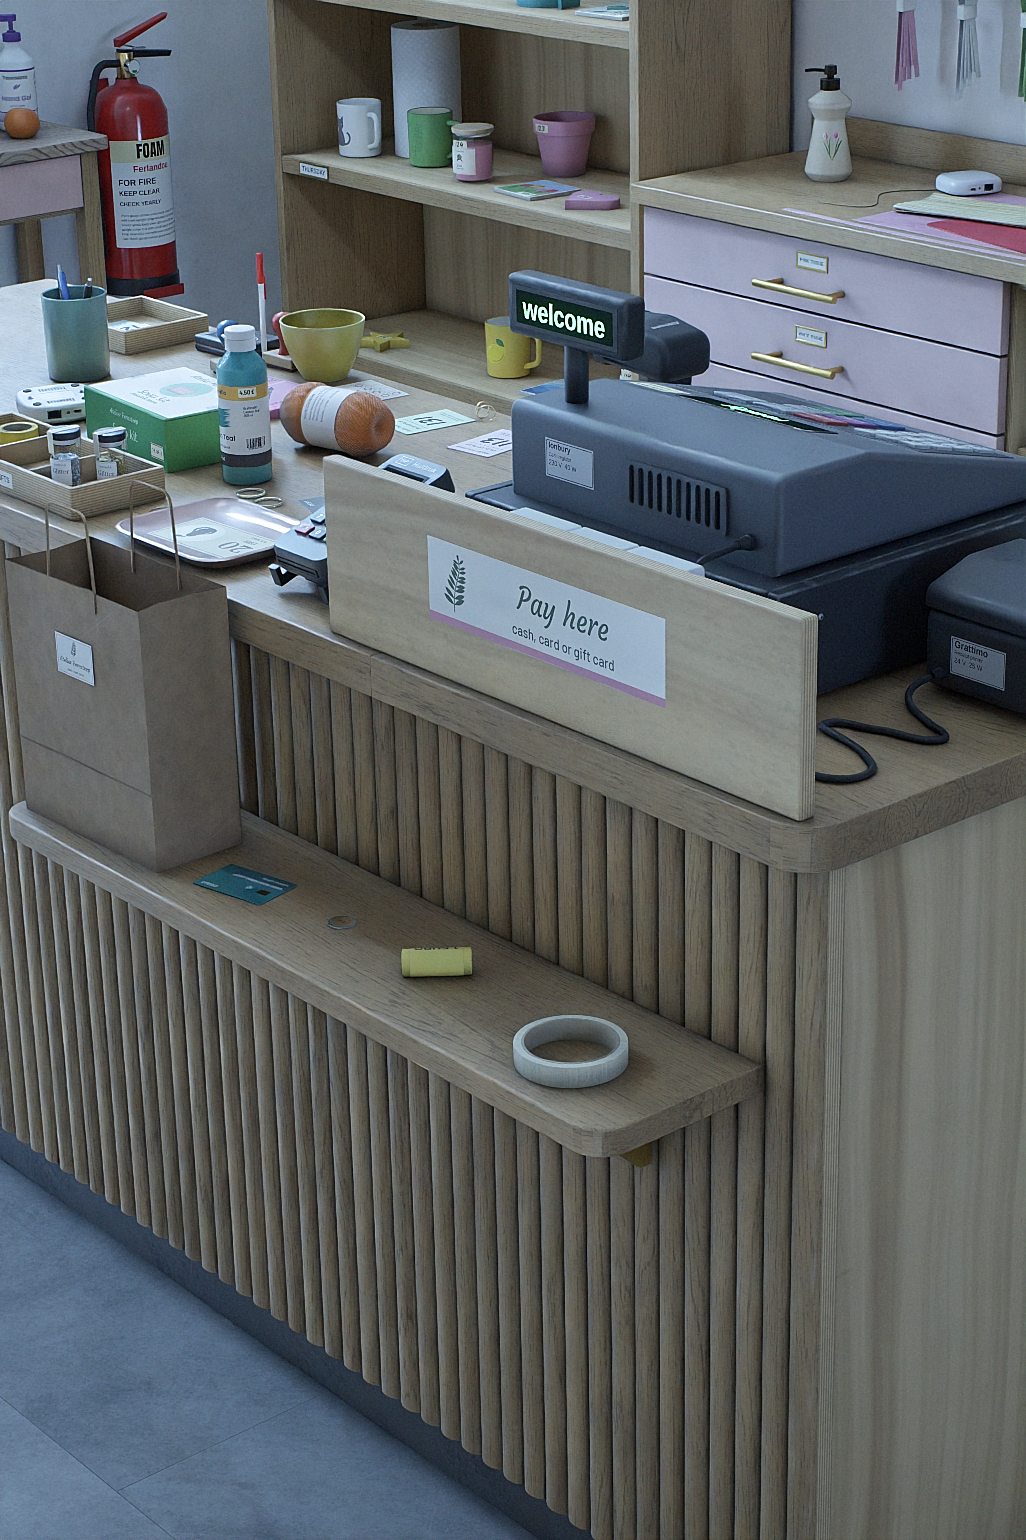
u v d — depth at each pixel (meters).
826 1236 2.466
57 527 3.040
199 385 3.311
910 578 2.573
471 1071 2.453
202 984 3.124
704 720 2.353
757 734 2.309
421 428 3.347
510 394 5.231
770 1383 2.552
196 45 5.809
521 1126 2.739
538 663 2.499
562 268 5.495
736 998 2.462
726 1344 2.589
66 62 5.634
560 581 2.448
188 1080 3.215
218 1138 3.187
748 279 4.584
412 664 2.641
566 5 4.957
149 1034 3.250
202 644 2.798
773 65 4.907
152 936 3.182
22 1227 3.554
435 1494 3.049
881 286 4.374
